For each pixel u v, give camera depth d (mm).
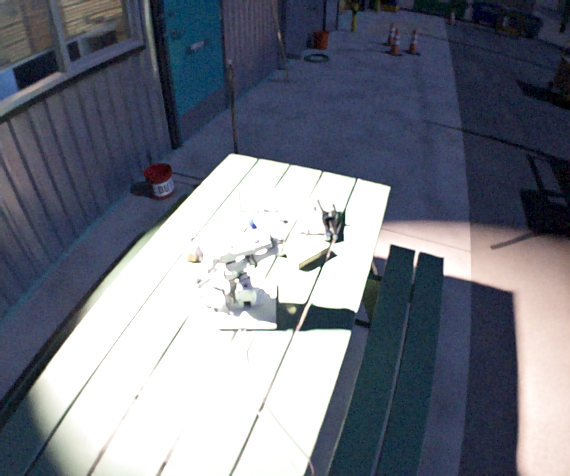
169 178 2523
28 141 1738
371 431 1030
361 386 1144
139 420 768
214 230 1253
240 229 1219
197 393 828
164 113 2855
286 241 1251
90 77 2017
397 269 1524
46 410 759
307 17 5481
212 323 977
